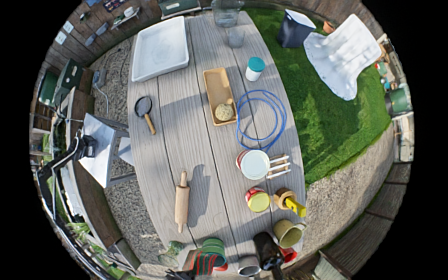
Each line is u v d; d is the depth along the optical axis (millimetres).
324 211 1170
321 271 725
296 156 460
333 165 1220
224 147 464
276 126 469
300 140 1246
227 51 494
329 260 693
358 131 1247
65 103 792
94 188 1034
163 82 485
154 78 487
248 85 481
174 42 498
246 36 502
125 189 1208
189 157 462
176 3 853
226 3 1295
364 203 1136
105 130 520
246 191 452
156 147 465
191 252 370
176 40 499
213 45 497
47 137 1276
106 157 510
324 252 945
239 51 494
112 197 1196
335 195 1184
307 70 1311
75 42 567
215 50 495
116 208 1184
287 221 403
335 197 1181
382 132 1235
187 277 225
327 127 1256
